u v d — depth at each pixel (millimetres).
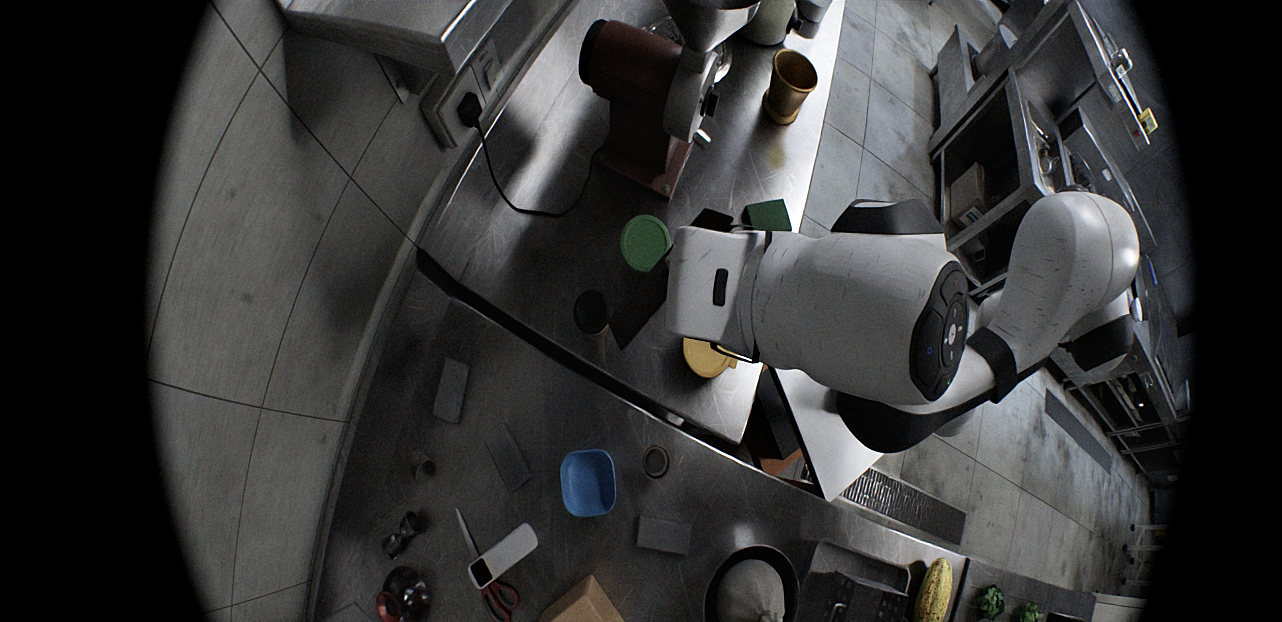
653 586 634
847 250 207
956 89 1818
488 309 952
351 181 384
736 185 834
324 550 429
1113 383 1441
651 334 739
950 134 1842
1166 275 1090
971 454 1648
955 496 1586
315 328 384
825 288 207
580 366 1251
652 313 397
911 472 1593
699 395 723
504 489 642
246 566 258
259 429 294
